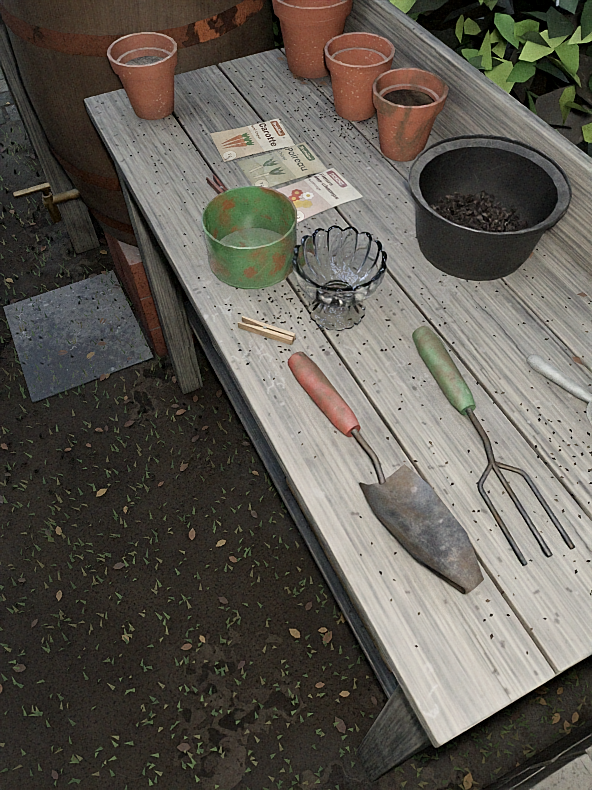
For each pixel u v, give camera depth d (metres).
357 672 1.311
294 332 0.771
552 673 0.545
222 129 1.022
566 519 0.627
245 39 1.191
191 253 0.854
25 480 1.579
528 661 0.551
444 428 0.690
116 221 1.461
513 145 0.828
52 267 2.017
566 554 0.606
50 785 1.201
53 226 2.131
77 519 1.517
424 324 0.776
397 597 0.584
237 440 1.638
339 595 1.126
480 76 0.879
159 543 1.479
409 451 0.675
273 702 1.281
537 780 0.864
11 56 1.536
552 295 0.803
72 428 1.665
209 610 1.389
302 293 0.809
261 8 1.205
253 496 1.546
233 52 1.185
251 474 1.580
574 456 0.667
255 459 1.605
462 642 0.561
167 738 1.245
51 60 1.141
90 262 2.027
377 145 0.993
